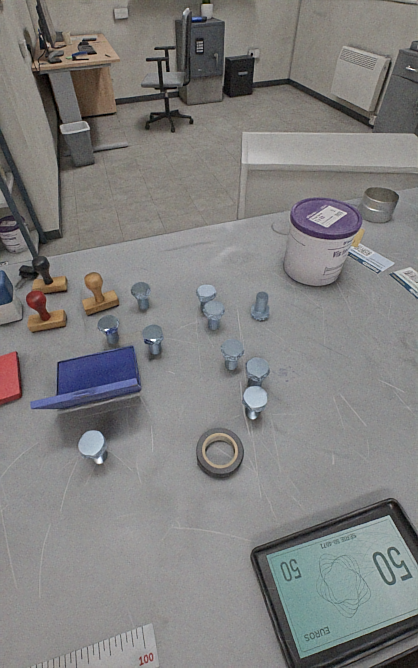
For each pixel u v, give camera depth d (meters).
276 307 0.565
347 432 0.417
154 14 3.882
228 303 0.575
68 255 0.681
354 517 0.350
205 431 0.424
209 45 3.880
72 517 0.363
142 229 2.393
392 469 0.385
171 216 2.497
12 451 0.414
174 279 0.621
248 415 0.431
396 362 0.484
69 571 0.330
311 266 0.565
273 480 0.382
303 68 4.433
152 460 0.402
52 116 3.535
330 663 0.277
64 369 0.482
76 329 0.546
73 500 0.374
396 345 0.504
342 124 3.678
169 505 0.368
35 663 0.286
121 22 3.850
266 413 0.438
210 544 0.342
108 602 0.313
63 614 0.308
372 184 1.332
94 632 0.299
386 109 2.825
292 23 4.324
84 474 0.393
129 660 0.286
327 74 4.030
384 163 1.274
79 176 3.010
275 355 0.499
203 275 0.625
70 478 0.390
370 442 0.407
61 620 0.305
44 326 0.537
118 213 2.553
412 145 1.380
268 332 0.529
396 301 0.566
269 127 3.677
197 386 0.469
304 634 0.291
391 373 0.472
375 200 0.757
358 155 1.329
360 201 0.787
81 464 0.401
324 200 0.579
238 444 0.397
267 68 4.620
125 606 0.311
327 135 1.478
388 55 3.144
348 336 0.519
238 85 4.397
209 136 3.550
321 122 3.738
